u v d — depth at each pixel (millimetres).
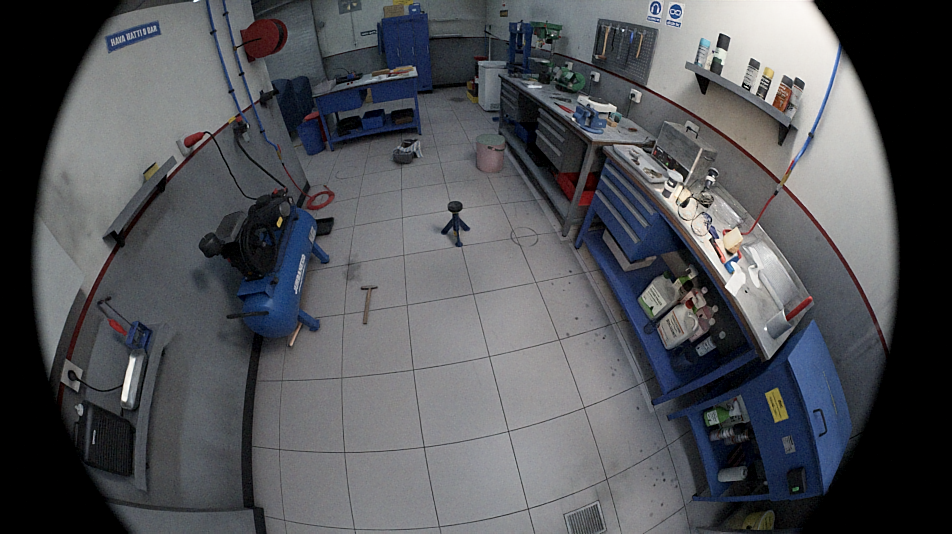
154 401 490
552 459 1075
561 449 1106
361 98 2916
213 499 534
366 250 2023
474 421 1233
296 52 3741
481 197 2432
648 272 1625
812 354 401
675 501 770
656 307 1313
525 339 1536
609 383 1318
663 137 1163
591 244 1802
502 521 875
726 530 400
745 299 650
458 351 1497
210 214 1108
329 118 3639
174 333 734
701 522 611
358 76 3080
